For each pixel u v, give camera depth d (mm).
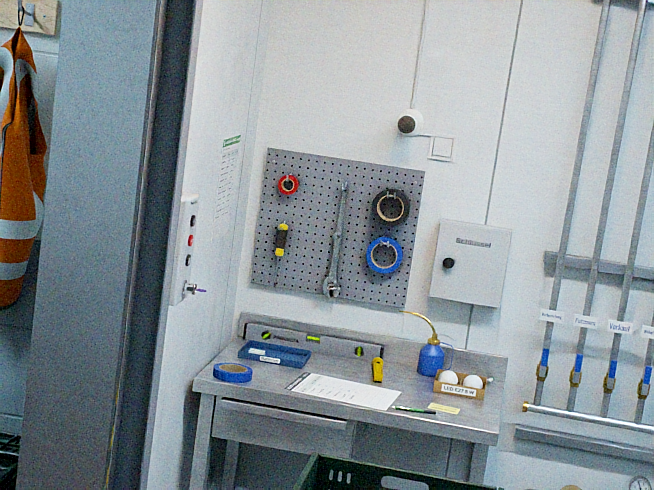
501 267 3894
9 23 3366
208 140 3438
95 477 2977
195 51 2840
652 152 3759
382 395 3679
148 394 3002
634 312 3920
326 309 4083
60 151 2868
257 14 3780
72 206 2883
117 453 3038
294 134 4012
